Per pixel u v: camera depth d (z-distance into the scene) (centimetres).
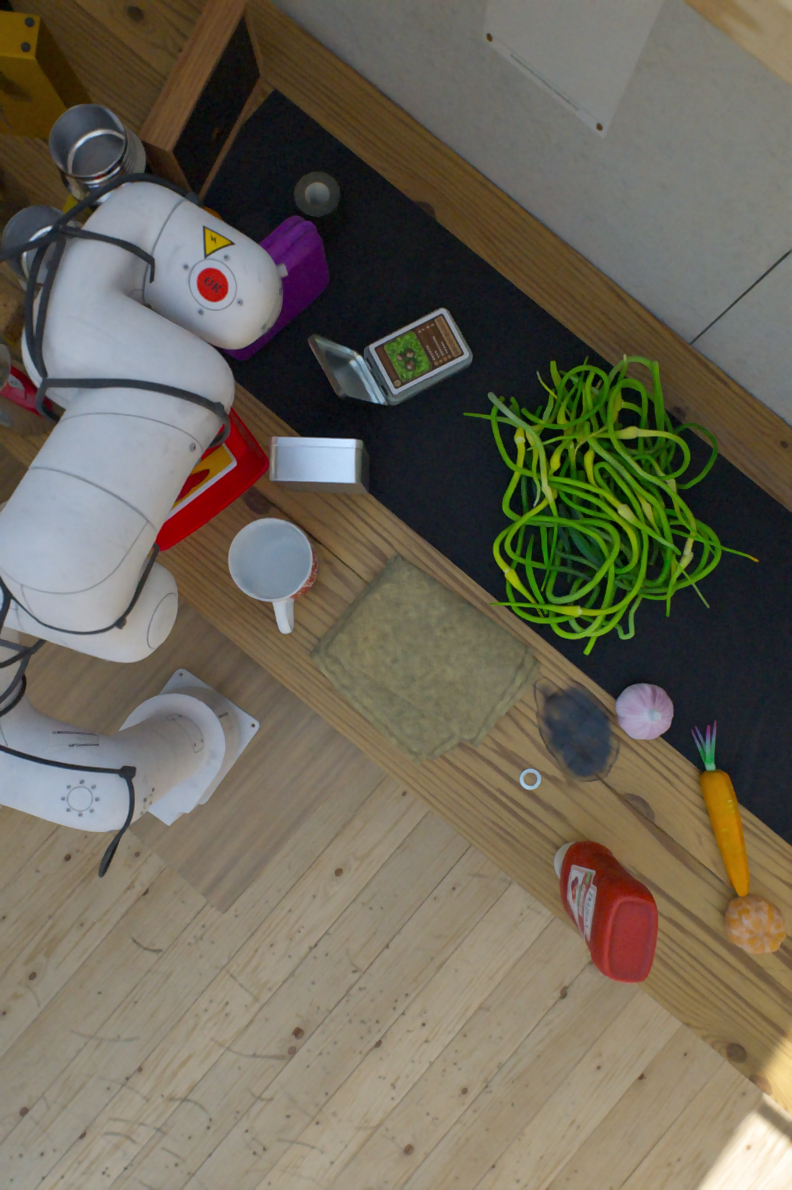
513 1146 154.8
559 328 70.9
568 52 52.5
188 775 67.7
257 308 42.0
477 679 66.2
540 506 67.0
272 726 78.7
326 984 156.4
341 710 69.6
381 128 72.0
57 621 36.1
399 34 63.7
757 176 50.0
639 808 69.2
